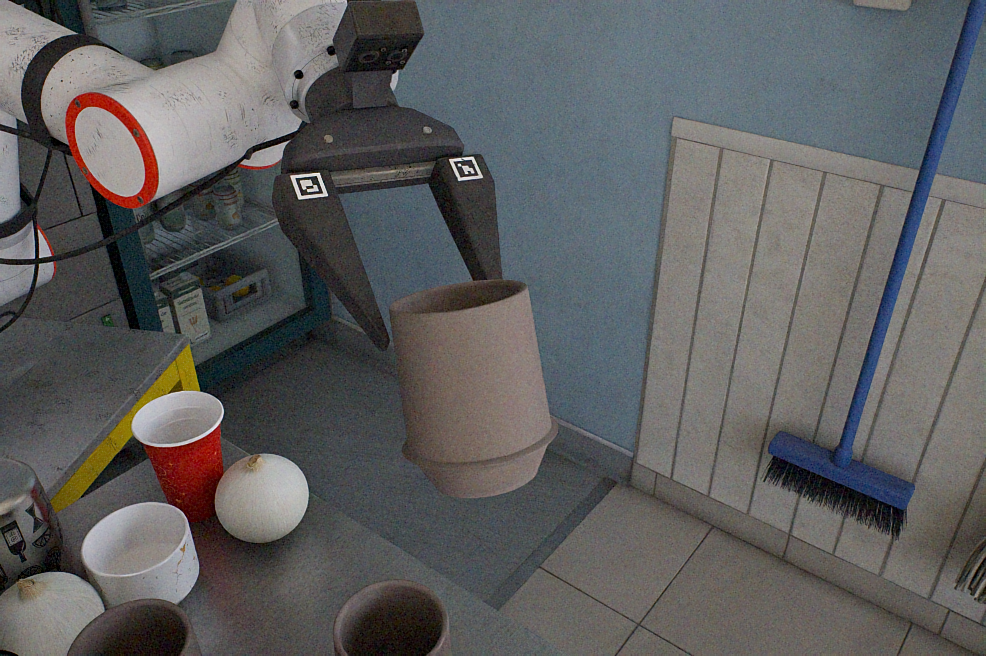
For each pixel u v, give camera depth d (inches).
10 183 39.07
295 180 20.00
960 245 55.97
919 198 53.69
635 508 82.41
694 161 65.12
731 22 58.95
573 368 82.99
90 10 66.39
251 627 28.17
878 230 58.79
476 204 21.43
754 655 68.64
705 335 71.47
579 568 76.10
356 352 104.51
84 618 25.68
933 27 51.67
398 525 80.47
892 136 55.75
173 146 22.41
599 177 71.31
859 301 61.86
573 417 86.03
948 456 62.87
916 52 52.80
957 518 64.62
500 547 78.17
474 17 72.09
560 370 84.23
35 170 68.62
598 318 78.19
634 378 78.67
